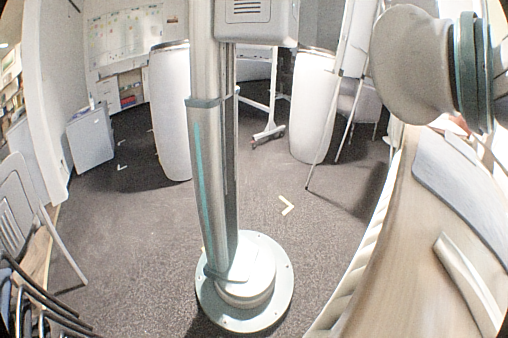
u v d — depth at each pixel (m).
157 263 0.893
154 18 2.975
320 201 1.393
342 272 0.898
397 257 0.054
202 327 0.666
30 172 0.711
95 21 2.021
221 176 0.568
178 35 3.548
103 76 2.653
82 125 1.257
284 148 2.075
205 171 0.530
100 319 0.518
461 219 0.059
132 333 0.544
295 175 1.666
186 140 1.351
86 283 0.623
